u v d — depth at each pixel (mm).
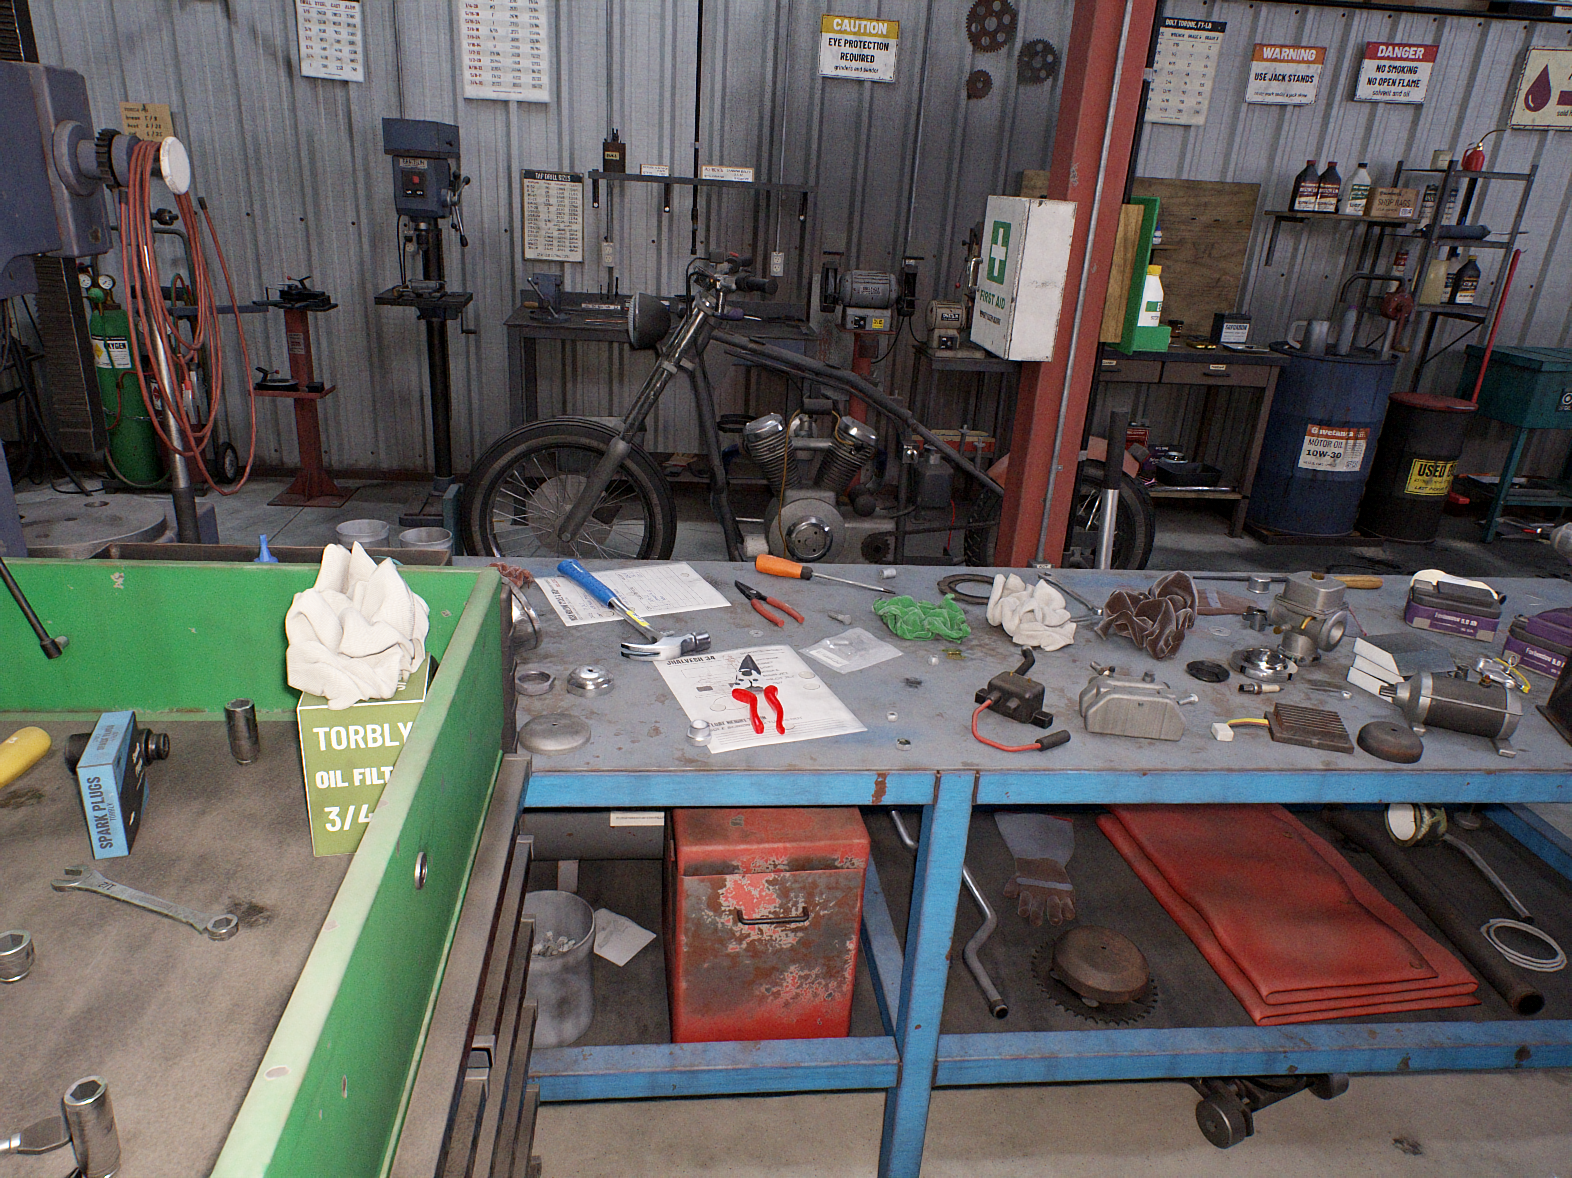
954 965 1741
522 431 3160
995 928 1805
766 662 1566
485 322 5140
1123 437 2102
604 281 5128
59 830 934
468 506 3213
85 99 1457
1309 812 2248
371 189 4877
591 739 1332
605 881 1888
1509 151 5360
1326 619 1627
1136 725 1414
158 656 1109
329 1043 543
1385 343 5104
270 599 1099
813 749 1342
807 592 1843
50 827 938
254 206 4829
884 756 1336
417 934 744
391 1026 674
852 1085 1495
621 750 1311
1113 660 1654
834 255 5195
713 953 1461
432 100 4772
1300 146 5241
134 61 4595
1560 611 1688
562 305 5067
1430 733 1489
